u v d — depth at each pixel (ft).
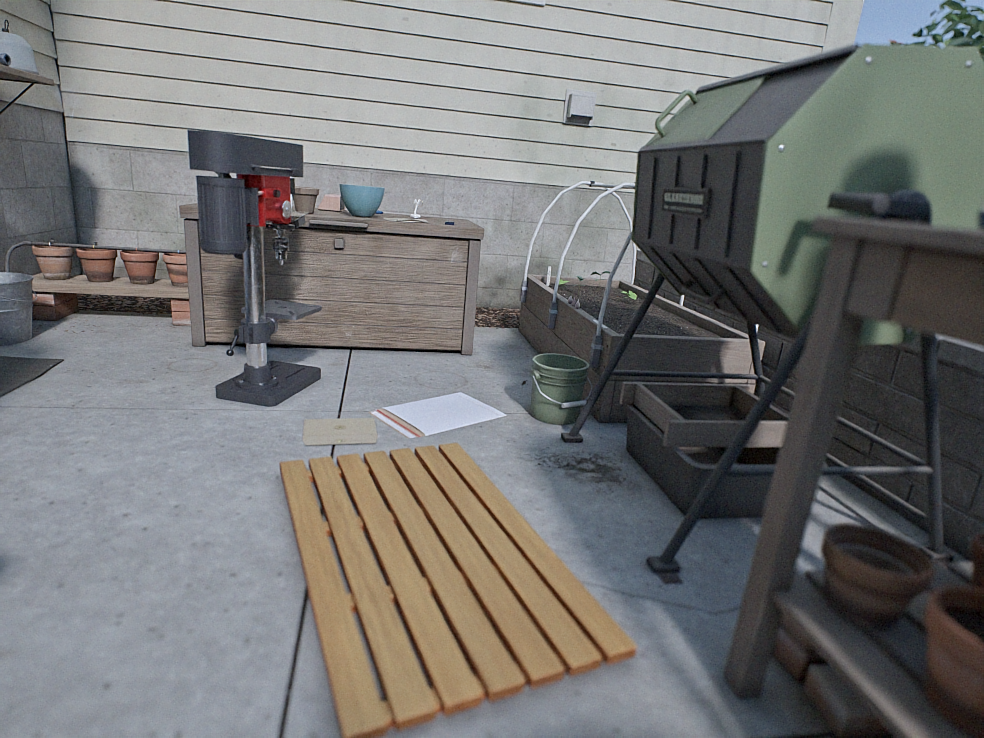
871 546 2.813
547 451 5.640
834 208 3.269
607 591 3.725
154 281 8.918
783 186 3.437
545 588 3.505
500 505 4.369
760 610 2.840
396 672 2.817
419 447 5.192
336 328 8.094
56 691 2.704
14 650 2.902
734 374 6.025
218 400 6.140
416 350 8.555
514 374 7.864
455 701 2.689
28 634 3.003
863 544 2.825
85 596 3.292
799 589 2.833
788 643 3.190
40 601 3.227
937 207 3.658
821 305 2.502
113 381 6.394
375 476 4.646
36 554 3.594
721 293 4.318
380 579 3.454
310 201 7.665
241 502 4.338
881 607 2.532
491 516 4.306
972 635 2.135
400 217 8.607
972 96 3.474
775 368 6.722
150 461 4.800
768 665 2.957
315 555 3.616
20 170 8.606
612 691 2.977
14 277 7.584
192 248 7.447
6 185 8.296
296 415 5.944
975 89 3.464
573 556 4.051
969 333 1.879
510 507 4.354
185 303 8.636
